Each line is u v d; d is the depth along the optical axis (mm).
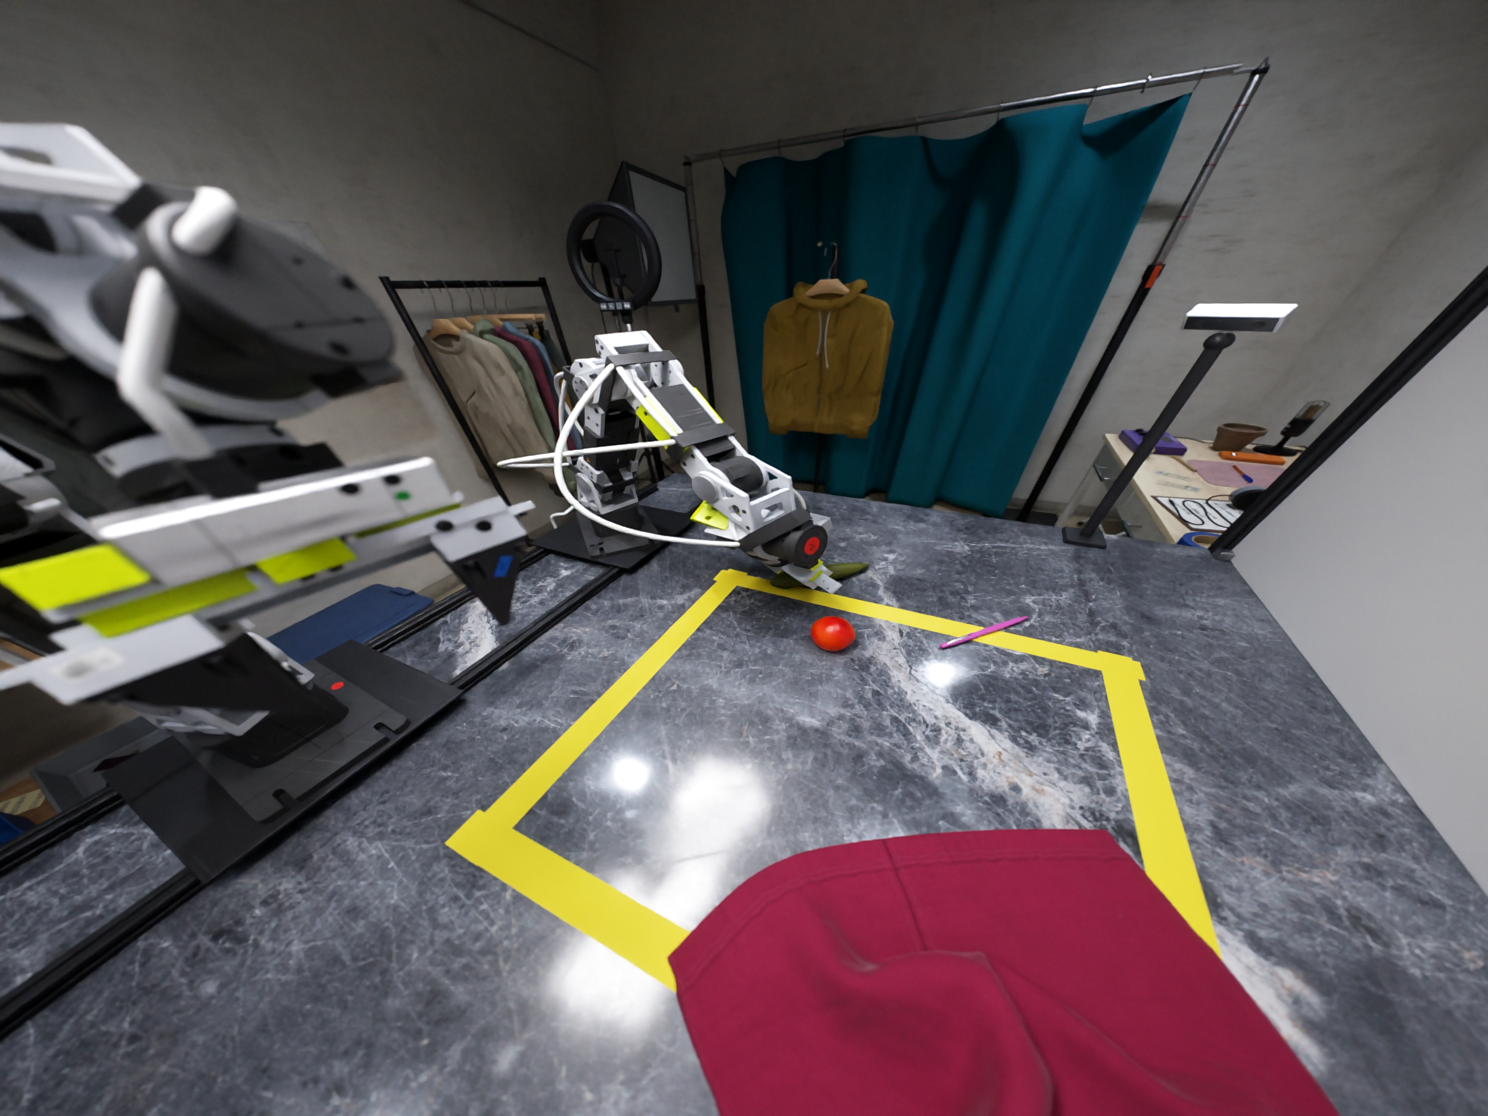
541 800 413
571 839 383
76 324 133
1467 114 1227
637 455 2918
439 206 1531
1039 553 756
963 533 825
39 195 127
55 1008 300
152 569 129
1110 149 1437
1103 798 398
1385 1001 282
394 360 1545
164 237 121
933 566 733
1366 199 1383
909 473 2352
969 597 657
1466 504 423
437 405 1715
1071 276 1681
